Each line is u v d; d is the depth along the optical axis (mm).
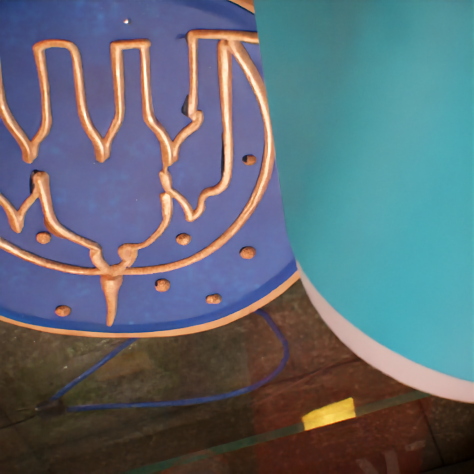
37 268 207
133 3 172
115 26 175
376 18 90
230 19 176
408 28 86
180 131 189
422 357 98
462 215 89
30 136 188
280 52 123
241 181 197
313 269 103
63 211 199
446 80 84
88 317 217
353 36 94
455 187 88
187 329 222
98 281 210
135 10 173
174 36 177
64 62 179
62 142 189
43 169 192
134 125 188
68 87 182
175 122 188
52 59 178
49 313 215
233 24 176
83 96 182
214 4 174
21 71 179
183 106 185
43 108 183
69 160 191
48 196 196
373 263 96
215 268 210
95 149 190
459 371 98
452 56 83
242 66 180
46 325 218
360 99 93
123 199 198
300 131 109
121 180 195
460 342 96
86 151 190
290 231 108
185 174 195
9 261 206
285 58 120
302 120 108
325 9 105
